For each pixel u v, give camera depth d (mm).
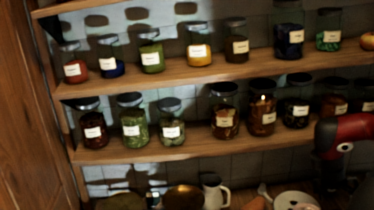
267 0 922
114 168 1353
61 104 1223
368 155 1066
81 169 1377
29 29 1096
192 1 986
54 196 1169
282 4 769
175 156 998
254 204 1075
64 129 1267
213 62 947
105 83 979
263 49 961
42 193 1051
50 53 1167
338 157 745
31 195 968
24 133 982
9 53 943
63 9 863
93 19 1086
